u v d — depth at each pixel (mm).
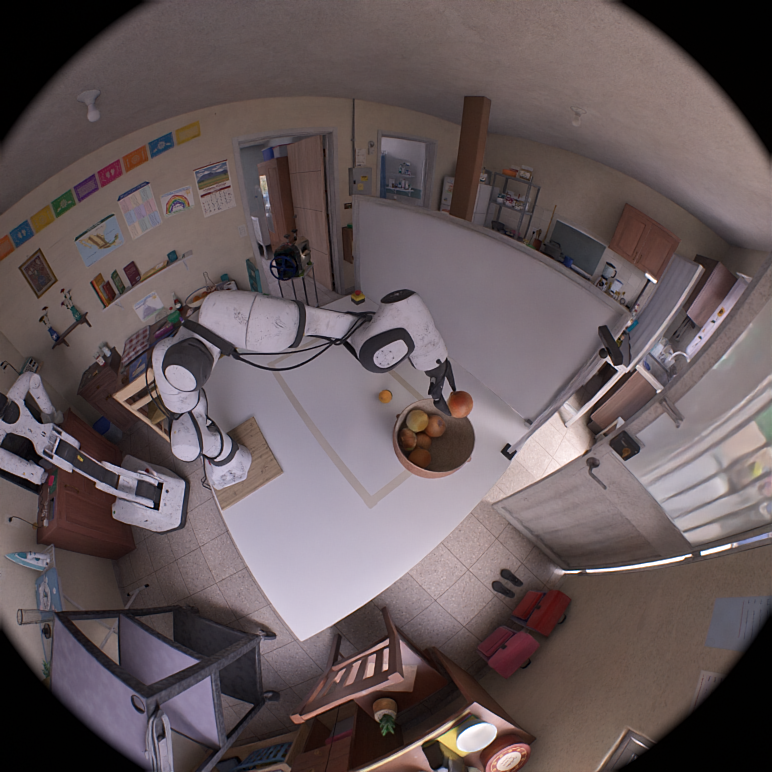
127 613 337
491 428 979
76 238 536
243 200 1449
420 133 1806
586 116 470
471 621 954
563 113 588
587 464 686
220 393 1046
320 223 2355
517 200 2307
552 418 1922
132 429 1632
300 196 2316
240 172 1240
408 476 850
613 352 374
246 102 765
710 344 193
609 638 309
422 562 1242
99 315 1043
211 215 1358
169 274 1414
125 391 944
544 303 677
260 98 793
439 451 891
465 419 815
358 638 902
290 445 907
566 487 859
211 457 660
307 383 1103
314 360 1194
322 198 2052
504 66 349
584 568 883
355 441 933
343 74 652
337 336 543
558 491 913
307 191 2156
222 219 1452
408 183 3546
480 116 960
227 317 335
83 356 1042
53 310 609
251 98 743
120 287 1045
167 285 1458
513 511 1308
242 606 939
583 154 1189
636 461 501
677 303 630
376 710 348
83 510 616
